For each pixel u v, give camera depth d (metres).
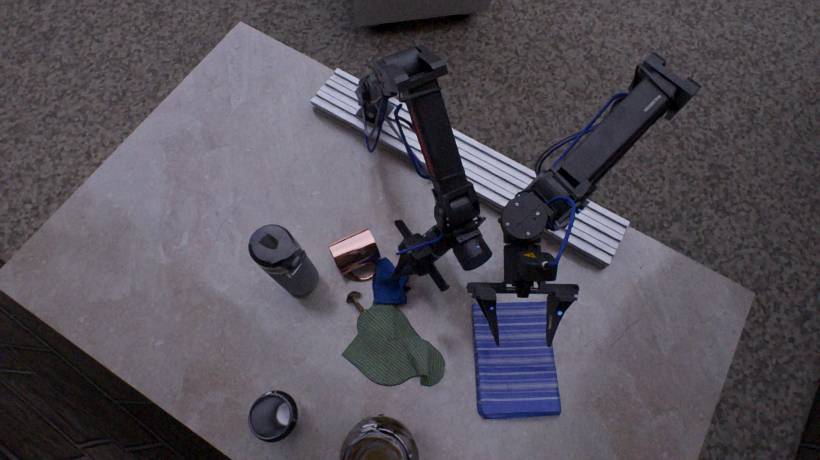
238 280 1.020
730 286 1.034
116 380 1.477
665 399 0.948
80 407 1.154
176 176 1.106
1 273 1.016
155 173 1.108
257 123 1.162
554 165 0.750
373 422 0.766
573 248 1.042
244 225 1.065
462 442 0.913
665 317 1.007
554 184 0.683
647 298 1.021
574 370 0.965
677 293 1.026
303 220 1.072
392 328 0.970
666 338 0.991
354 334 0.983
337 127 1.162
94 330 0.977
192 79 1.205
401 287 0.981
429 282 1.026
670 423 0.932
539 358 0.960
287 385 0.945
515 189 1.065
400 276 0.932
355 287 1.019
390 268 1.015
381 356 0.958
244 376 0.949
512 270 0.686
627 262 1.050
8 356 1.154
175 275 1.021
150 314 0.990
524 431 0.922
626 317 1.006
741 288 1.033
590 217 1.044
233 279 1.020
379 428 0.745
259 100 1.186
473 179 1.073
